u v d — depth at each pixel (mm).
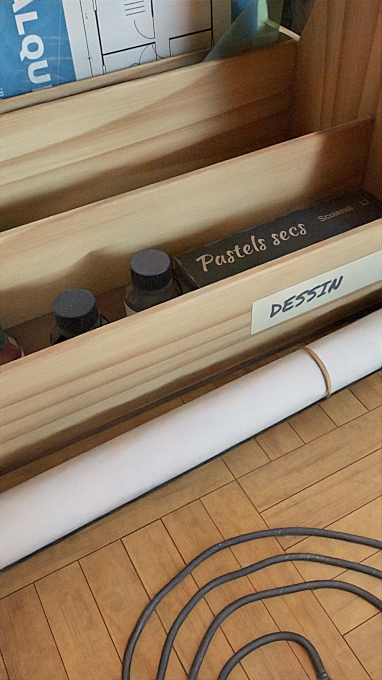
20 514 321
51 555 344
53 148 506
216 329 389
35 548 328
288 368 384
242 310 390
